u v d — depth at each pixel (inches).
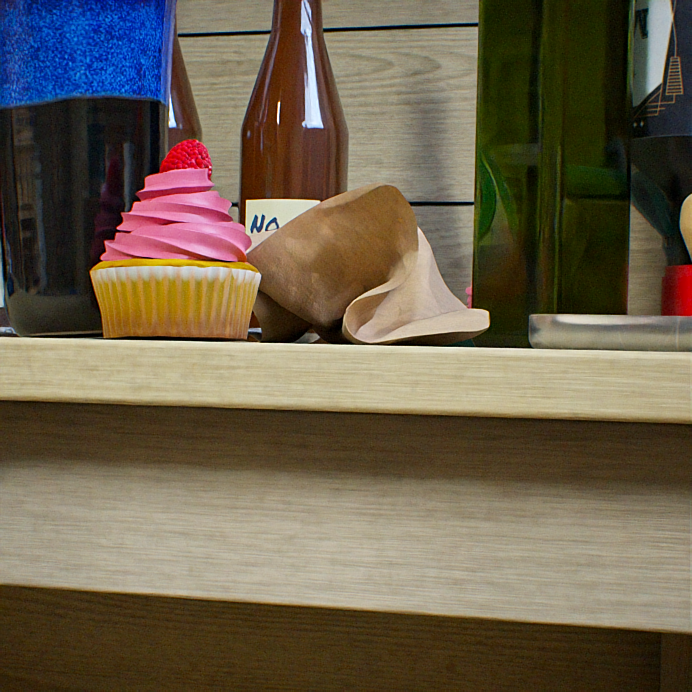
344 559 28.77
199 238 28.73
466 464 28.15
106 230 30.83
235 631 53.59
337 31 52.98
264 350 27.56
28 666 55.78
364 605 28.66
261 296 31.90
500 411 26.38
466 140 51.52
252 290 29.65
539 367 26.18
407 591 28.43
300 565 29.01
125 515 30.01
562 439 27.67
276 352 27.49
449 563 28.22
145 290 28.63
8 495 30.71
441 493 28.27
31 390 28.82
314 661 52.79
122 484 30.03
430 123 51.86
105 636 54.95
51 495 30.45
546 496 27.74
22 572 30.61
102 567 30.13
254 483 29.28
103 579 30.12
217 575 29.47
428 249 32.76
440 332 29.82
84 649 55.17
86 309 30.83
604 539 27.44
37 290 30.88
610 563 27.41
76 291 30.75
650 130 35.86
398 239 30.65
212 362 27.82
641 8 36.14
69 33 30.60
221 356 27.78
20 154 30.90
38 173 30.77
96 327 30.99
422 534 28.36
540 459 27.78
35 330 31.16
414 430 28.43
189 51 54.30
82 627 55.20
